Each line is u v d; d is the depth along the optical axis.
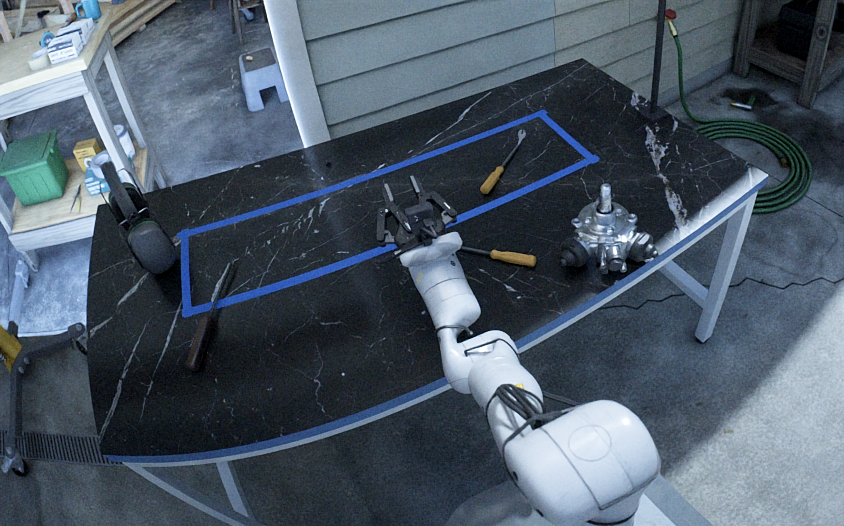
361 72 1.453
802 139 2.237
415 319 0.669
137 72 2.556
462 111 1.246
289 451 0.798
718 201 0.946
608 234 0.796
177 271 0.644
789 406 1.026
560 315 0.698
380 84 1.501
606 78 1.420
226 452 0.364
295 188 0.923
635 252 0.771
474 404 1.069
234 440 0.383
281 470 0.729
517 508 0.617
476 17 1.664
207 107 2.304
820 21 2.325
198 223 0.771
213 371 0.483
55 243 0.996
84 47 1.147
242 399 0.457
